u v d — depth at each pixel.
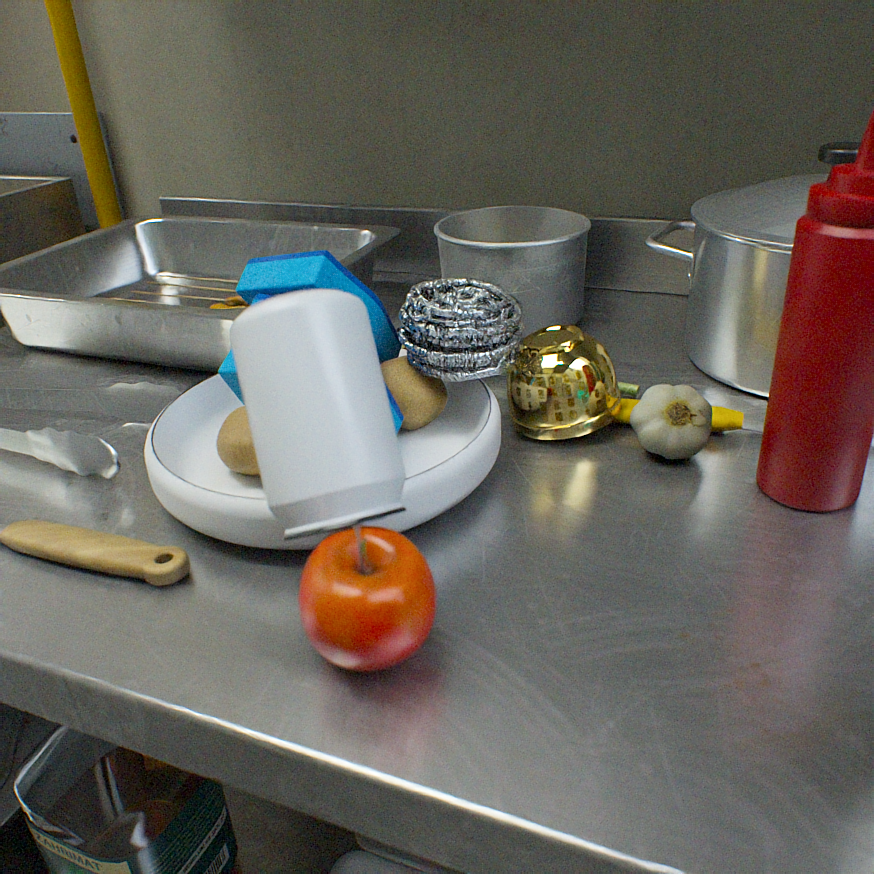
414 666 0.359
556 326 0.540
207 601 0.406
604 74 0.730
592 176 0.776
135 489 0.505
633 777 0.303
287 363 0.353
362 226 0.798
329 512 0.353
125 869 0.722
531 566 0.417
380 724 0.331
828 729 0.318
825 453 0.426
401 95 0.813
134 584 0.421
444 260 0.691
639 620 0.378
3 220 0.906
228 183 0.941
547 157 0.784
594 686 0.344
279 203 0.893
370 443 0.359
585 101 0.747
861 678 0.340
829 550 0.416
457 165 0.823
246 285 0.506
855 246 0.375
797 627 0.368
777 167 0.710
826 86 0.669
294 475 0.352
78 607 0.407
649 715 0.328
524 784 0.303
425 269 0.859
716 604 0.385
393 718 0.334
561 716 0.330
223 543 0.449
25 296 0.653
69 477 0.523
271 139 0.893
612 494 0.473
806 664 0.348
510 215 0.757
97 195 0.970
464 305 0.496
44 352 0.721
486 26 0.751
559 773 0.306
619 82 0.729
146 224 0.873
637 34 0.705
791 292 0.410
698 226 0.576
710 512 0.452
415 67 0.794
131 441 0.562
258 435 0.364
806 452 0.430
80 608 0.406
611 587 0.400
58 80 0.968
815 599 0.384
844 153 0.541
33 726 1.176
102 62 0.932
